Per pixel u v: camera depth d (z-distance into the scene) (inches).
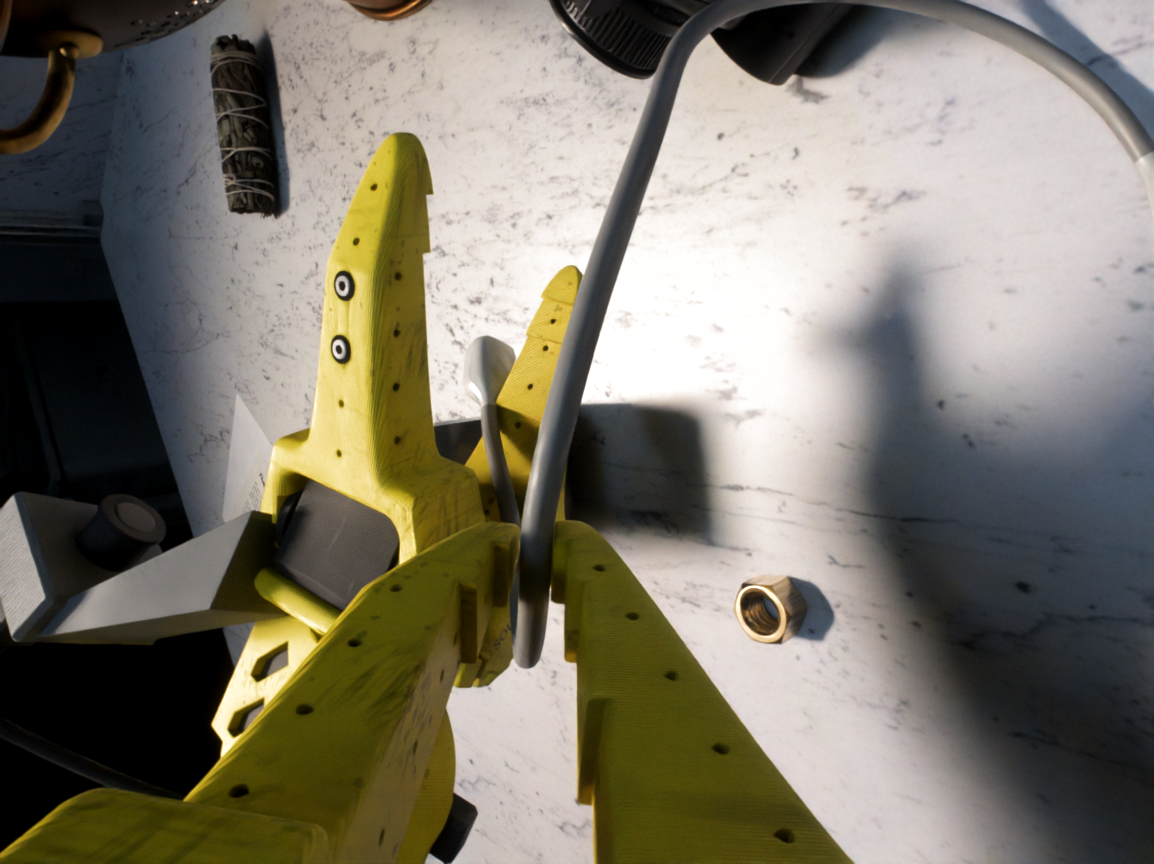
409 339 5.47
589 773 3.20
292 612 6.01
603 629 3.35
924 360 7.75
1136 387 6.50
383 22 13.94
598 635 3.31
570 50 10.67
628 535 11.25
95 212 29.88
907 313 7.81
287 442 6.06
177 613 6.20
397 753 2.87
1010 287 7.08
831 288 8.37
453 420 12.88
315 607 5.91
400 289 5.29
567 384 3.80
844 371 8.40
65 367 82.14
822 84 8.11
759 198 8.85
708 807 2.53
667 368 10.24
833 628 8.98
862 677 8.79
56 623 6.72
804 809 2.56
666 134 9.68
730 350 9.46
